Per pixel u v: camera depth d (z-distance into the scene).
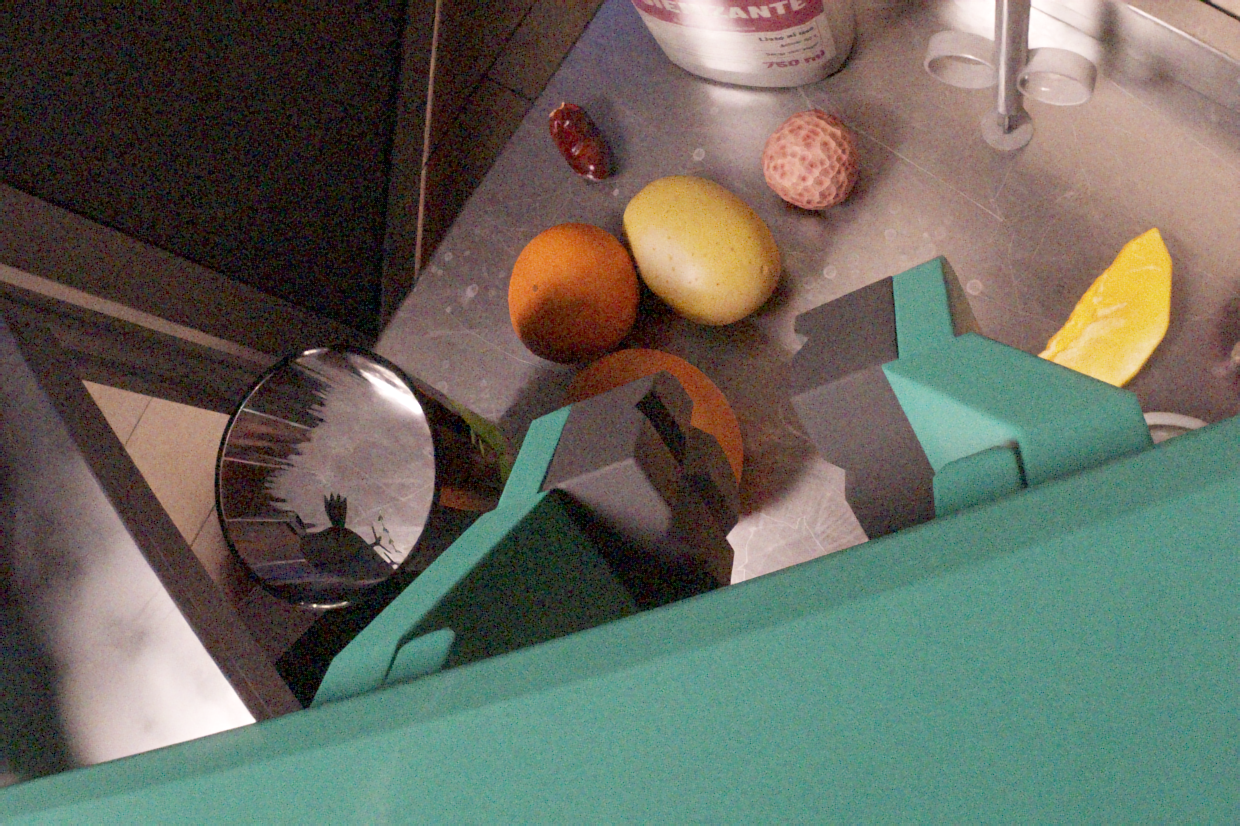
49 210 0.810
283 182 1.146
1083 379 0.069
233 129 1.059
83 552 0.622
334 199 1.245
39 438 0.644
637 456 0.096
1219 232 0.429
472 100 1.520
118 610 0.609
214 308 1.020
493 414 0.512
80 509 0.626
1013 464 0.066
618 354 0.439
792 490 0.468
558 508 0.099
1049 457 0.065
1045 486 0.053
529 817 0.052
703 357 0.487
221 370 0.919
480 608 0.093
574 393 0.434
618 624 0.062
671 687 0.054
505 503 0.101
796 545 0.464
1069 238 0.448
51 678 0.618
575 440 0.104
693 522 0.103
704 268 0.443
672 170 0.503
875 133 0.478
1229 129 0.433
